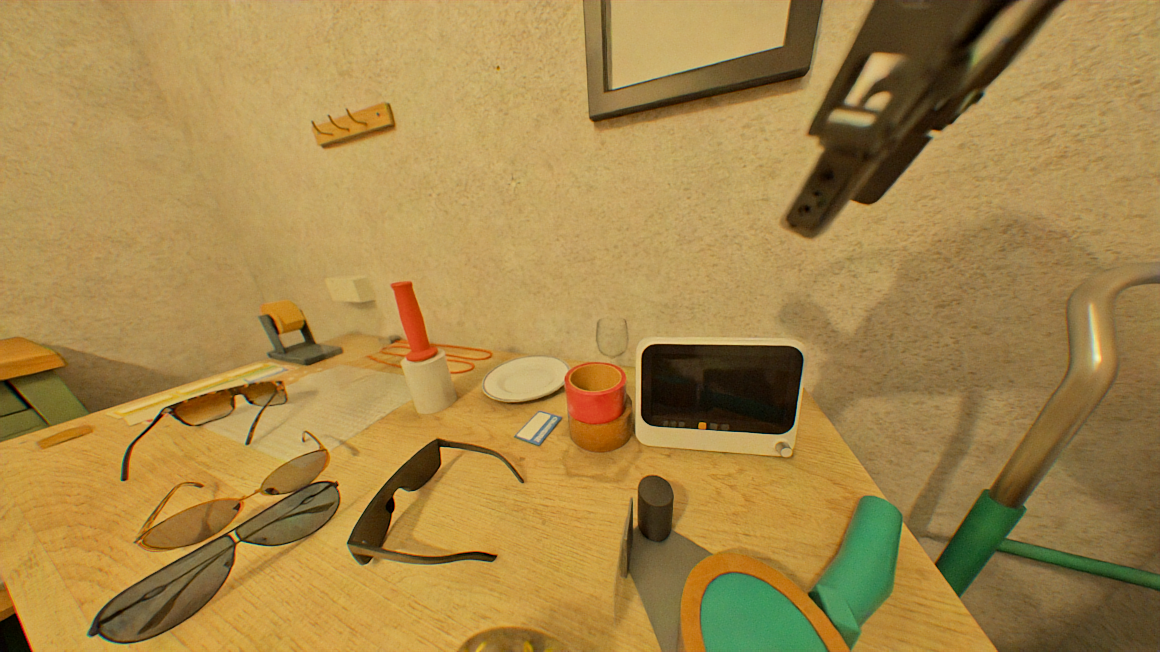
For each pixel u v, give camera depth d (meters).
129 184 0.854
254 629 0.220
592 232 0.546
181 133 0.935
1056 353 0.374
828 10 0.342
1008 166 0.334
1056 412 0.225
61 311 0.773
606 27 0.416
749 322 0.500
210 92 0.812
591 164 0.503
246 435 0.456
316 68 0.647
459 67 0.528
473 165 0.589
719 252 0.478
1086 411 0.215
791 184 0.412
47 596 0.250
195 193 0.969
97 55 0.796
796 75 0.362
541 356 0.646
